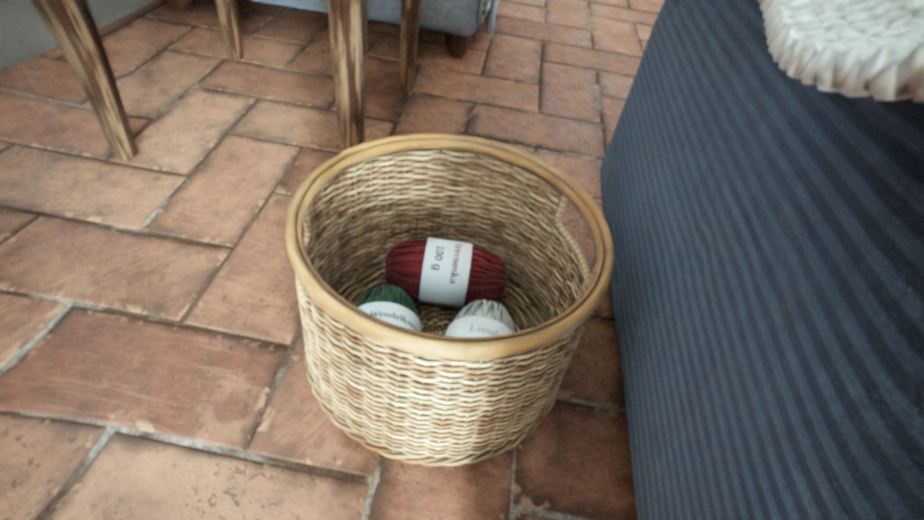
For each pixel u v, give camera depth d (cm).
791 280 27.3
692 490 33.5
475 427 48.9
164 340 60.1
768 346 28.0
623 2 171.0
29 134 84.9
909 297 20.4
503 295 69.7
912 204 21.2
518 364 43.4
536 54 131.6
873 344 21.3
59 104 92.2
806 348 24.9
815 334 24.5
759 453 27.1
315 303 43.7
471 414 46.6
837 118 26.1
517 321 66.8
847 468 21.5
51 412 52.7
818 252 25.5
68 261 66.9
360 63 66.3
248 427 53.8
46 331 59.4
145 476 49.2
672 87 51.7
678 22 53.3
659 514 37.8
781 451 25.4
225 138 90.5
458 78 117.1
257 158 87.2
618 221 62.6
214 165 84.6
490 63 124.7
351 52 64.8
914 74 9.8
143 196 77.3
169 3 125.2
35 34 102.0
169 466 50.1
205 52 112.8
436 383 43.1
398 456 52.2
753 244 31.6
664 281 45.0
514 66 125.0
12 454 49.8
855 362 22.0
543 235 63.2
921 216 20.8
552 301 64.7
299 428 54.3
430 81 114.5
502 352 40.0
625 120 68.6
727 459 30.0
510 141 100.3
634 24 156.9
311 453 52.6
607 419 59.1
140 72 103.7
